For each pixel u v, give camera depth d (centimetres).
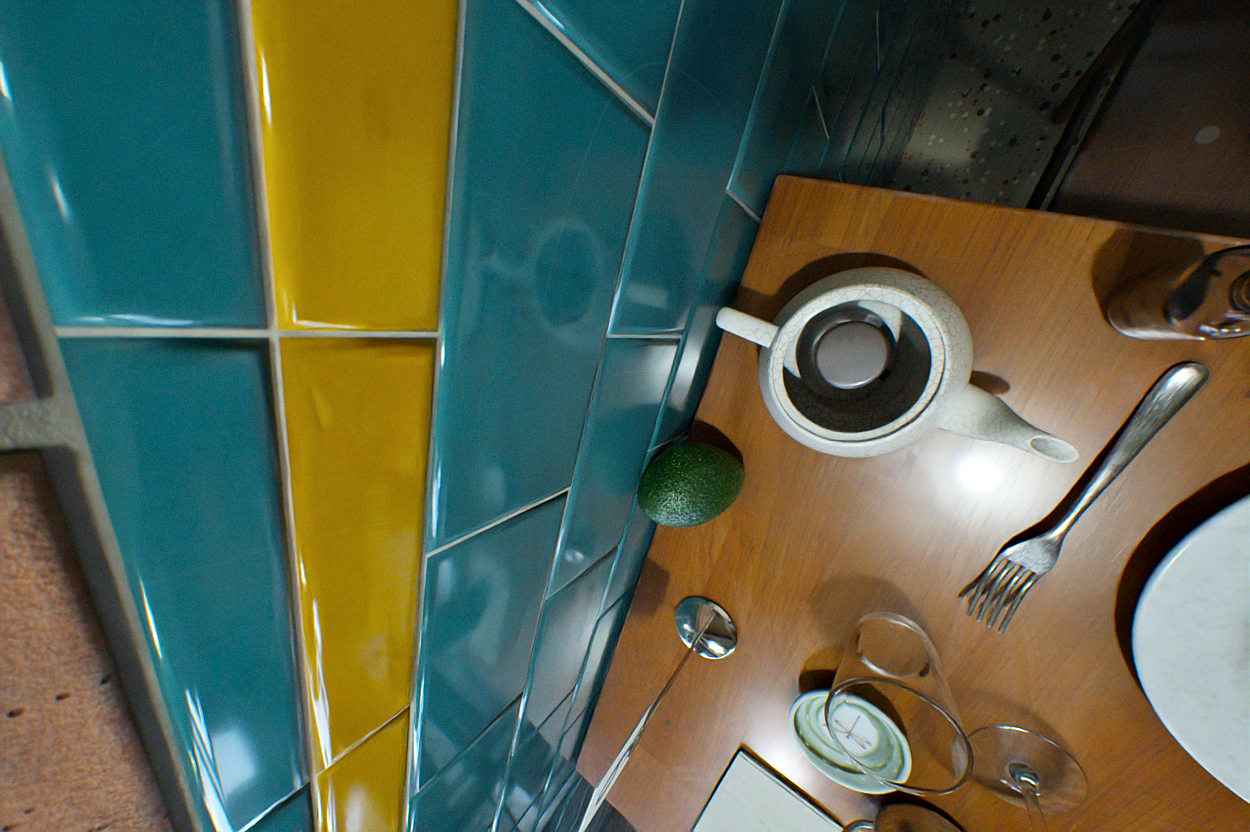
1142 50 38.5
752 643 41.0
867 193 28.6
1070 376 25.2
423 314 13.3
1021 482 27.5
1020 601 28.4
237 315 9.5
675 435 38.7
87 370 8.1
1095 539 26.1
